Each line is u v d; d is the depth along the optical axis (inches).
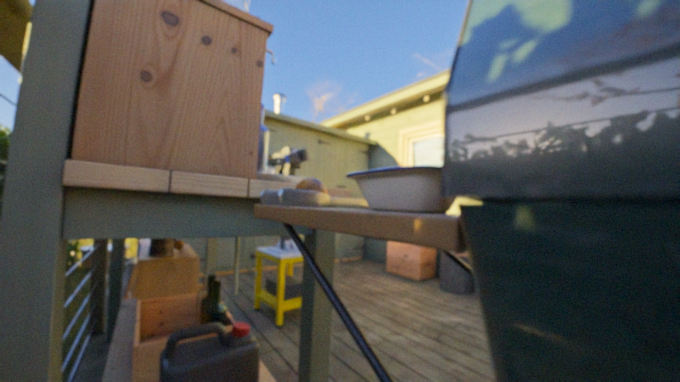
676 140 2.79
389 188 10.93
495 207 4.47
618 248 3.22
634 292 3.12
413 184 9.93
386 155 155.20
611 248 3.27
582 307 3.58
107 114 14.12
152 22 15.51
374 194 11.84
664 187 2.85
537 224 3.97
